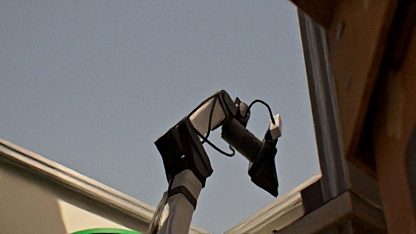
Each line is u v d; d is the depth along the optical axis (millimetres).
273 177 1738
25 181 2040
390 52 534
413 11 472
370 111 597
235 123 1728
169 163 1518
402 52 499
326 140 914
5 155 1987
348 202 844
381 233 886
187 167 1467
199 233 2473
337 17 620
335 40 630
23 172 2048
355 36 546
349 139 573
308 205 897
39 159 2061
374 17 482
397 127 512
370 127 597
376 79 579
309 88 964
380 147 564
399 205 512
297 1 627
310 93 960
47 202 2069
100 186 2199
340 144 886
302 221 894
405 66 491
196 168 1474
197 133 1513
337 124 902
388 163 539
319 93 955
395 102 518
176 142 1552
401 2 502
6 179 1993
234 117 1706
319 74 971
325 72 949
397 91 512
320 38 980
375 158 580
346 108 584
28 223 1988
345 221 851
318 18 645
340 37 604
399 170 510
